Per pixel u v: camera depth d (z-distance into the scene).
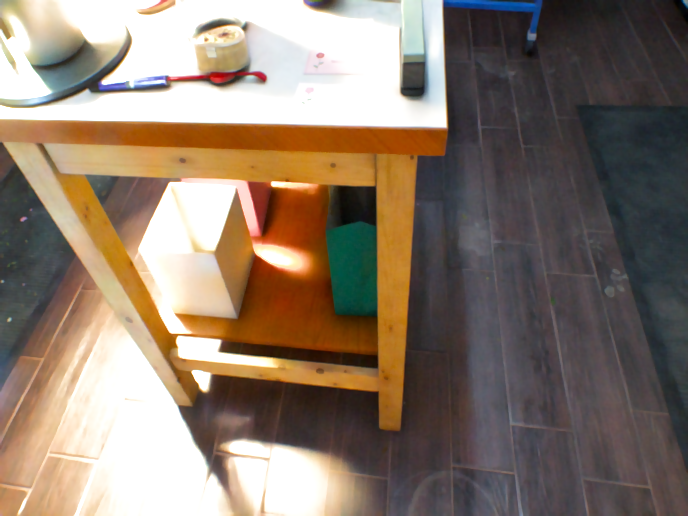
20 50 0.727
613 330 1.363
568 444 1.189
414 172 0.649
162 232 1.145
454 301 1.464
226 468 1.222
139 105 0.633
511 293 1.465
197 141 0.620
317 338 1.135
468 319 1.423
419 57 0.563
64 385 1.402
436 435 1.228
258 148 0.613
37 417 1.349
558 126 1.915
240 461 1.230
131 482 1.221
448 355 1.362
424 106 0.580
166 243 1.166
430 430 1.237
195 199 1.194
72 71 0.676
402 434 1.237
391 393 1.098
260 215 1.332
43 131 0.648
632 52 2.178
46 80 0.667
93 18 0.773
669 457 1.152
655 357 1.303
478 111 2.017
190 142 0.623
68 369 1.433
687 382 1.252
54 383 1.409
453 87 2.130
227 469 1.221
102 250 0.891
